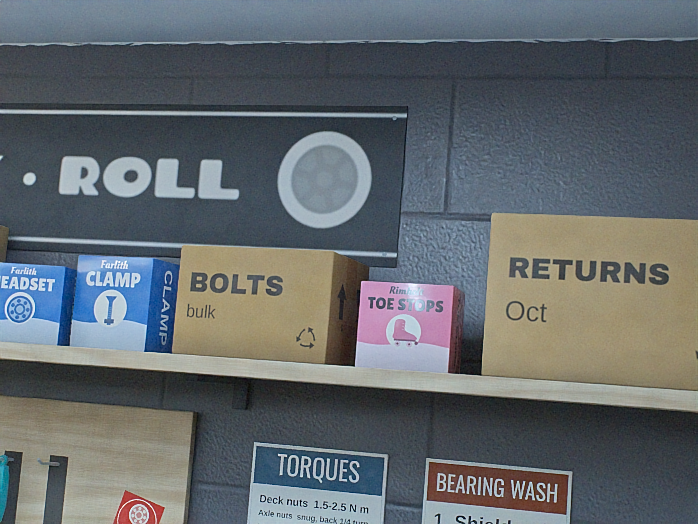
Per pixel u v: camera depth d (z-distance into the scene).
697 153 1.755
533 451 1.763
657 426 1.720
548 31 1.803
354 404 1.846
